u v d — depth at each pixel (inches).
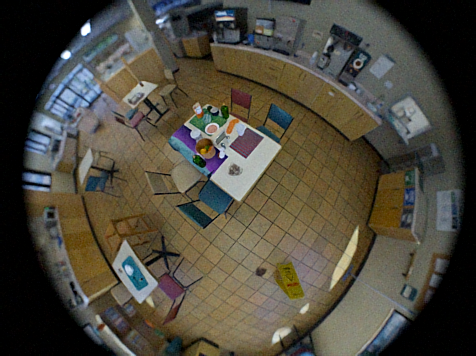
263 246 58.76
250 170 38.45
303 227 60.71
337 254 54.92
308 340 30.24
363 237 56.11
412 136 32.50
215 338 38.39
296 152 71.74
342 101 51.49
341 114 59.74
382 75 27.03
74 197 50.41
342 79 45.84
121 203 63.85
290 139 74.13
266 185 66.90
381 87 33.07
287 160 70.42
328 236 58.52
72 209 42.53
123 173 69.92
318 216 61.92
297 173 68.41
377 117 40.66
